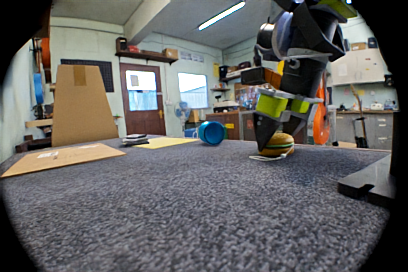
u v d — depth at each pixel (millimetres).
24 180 238
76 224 124
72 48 2866
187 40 4491
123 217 133
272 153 275
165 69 4132
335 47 199
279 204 134
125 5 2757
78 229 117
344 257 74
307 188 156
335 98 3410
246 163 253
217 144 430
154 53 3668
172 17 3342
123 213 139
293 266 76
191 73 4677
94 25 3060
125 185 202
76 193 185
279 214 121
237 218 122
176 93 4394
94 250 96
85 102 749
